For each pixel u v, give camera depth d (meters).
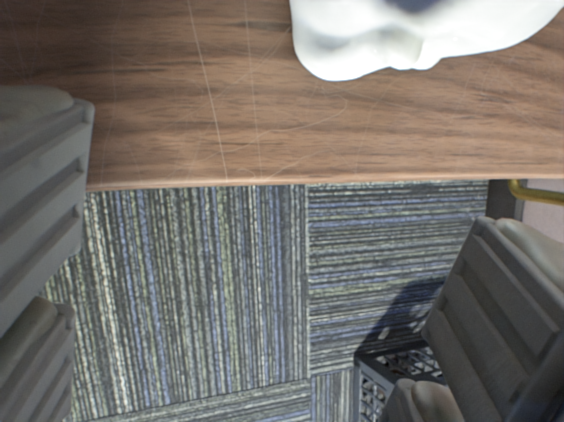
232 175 0.138
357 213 1.038
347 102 0.144
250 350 1.046
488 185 1.151
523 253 0.062
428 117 0.156
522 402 0.055
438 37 0.111
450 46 0.120
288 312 1.052
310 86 0.138
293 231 0.993
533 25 0.099
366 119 0.148
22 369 0.061
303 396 1.144
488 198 1.158
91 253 0.856
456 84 0.156
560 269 0.058
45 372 0.065
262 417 1.118
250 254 0.973
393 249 1.106
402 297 1.162
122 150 0.125
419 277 1.162
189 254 0.925
